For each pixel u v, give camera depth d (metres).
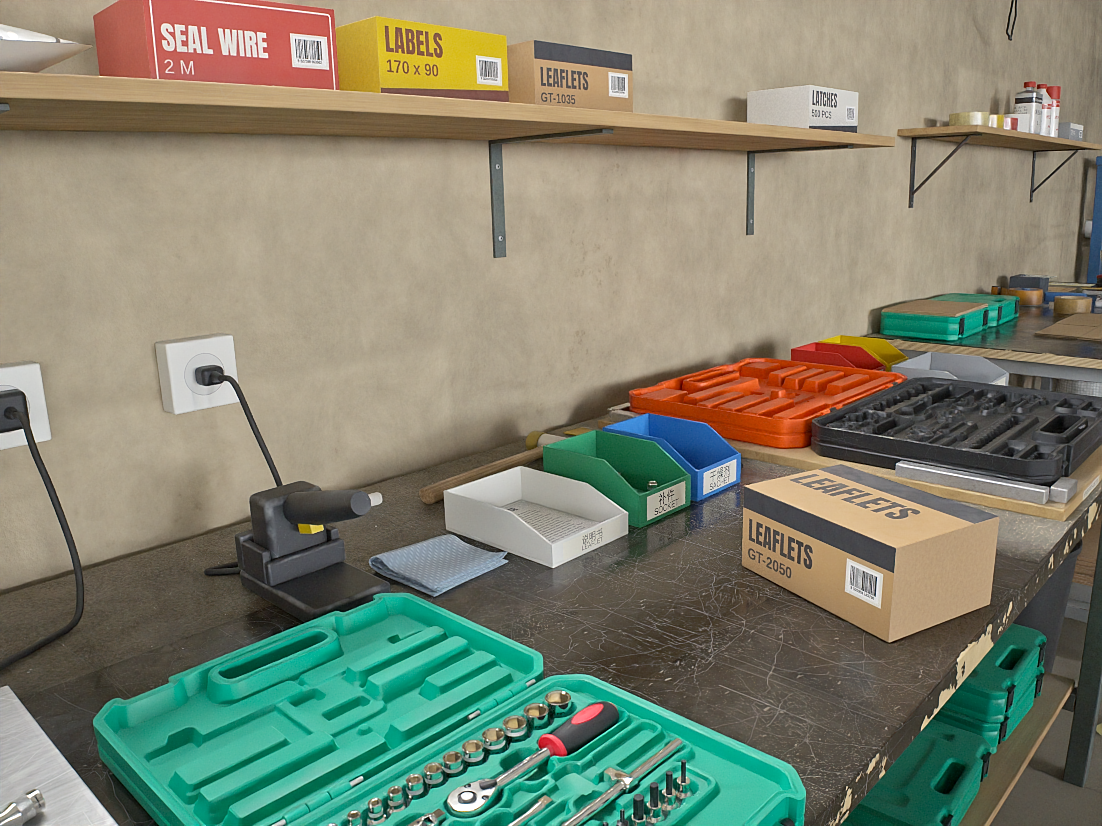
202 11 0.800
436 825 0.508
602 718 0.605
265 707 0.652
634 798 0.506
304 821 0.511
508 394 1.443
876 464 1.192
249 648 0.720
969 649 0.741
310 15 0.875
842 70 2.122
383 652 0.711
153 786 0.543
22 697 0.705
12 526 0.922
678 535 1.018
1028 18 3.122
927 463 1.142
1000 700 1.467
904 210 2.506
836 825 0.571
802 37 1.963
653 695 0.690
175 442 1.044
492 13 1.303
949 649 0.740
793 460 1.251
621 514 1.015
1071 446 1.110
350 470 1.236
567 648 0.769
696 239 1.768
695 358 1.825
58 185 0.908
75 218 0.926
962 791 1.315
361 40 0.956
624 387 1.664
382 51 0.944
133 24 0.785
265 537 0.872
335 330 1.186
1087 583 2.252
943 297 2.673
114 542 1.006
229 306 1.070
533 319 1.460
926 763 1.384
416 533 1.051
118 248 0.964
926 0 2.435
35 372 0.888
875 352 1.892
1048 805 1.667
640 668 0.731
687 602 0.849
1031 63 3.209
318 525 0.852
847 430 1.220
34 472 0.932
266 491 0.889
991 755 1.493
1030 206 3.420
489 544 1.007
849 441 1.214
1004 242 3.231
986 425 1.267
